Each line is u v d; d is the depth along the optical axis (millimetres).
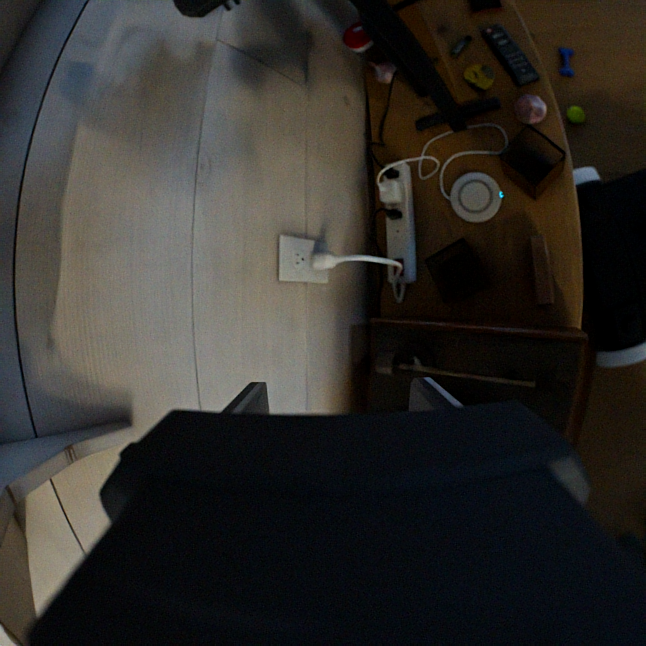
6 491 111
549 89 301
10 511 106
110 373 255
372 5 168
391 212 492
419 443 50
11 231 168
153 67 236
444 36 400
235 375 379
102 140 219
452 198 463
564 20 464
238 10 297
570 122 621
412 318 492
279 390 441
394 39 212
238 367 382
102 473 242
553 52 563
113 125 223
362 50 464
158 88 249
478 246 451
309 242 459
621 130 492
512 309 421
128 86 222
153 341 292
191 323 326
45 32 125
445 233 490
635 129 450
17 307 180
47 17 116
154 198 276
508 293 424
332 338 532
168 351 306
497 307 439
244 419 63
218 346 357
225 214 349
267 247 405
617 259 504
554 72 595
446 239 490
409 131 505
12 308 177
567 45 510
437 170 481
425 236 517
